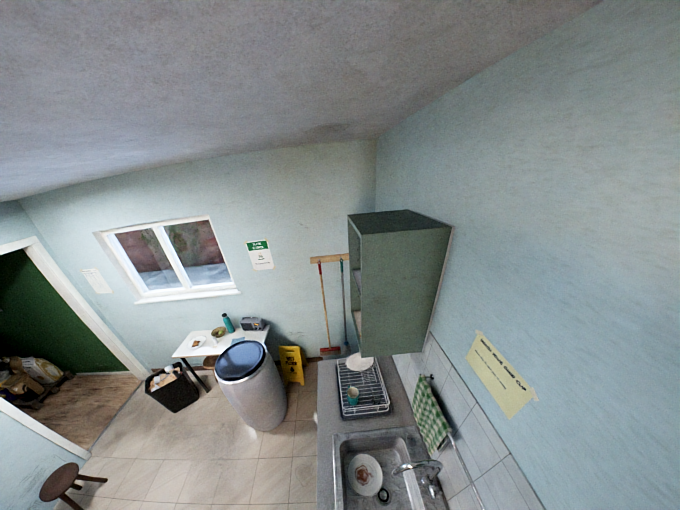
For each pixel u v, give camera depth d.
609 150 0.245
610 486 0.260
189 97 0.451
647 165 0.208
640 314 0.233
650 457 0.216
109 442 1.903
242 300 2.097
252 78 0.411
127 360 2.381
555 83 0.296
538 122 0.341
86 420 2.118
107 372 2.693
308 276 1.972
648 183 0.210
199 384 2.500
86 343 2.379
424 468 0.926
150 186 1.478
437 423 0.758
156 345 2.424
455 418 0.725
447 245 0.678
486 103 0.451
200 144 0.956
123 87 0.349
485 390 0.569
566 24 0.255
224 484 1.586
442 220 0.717
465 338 0.650
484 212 0.515
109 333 2.171
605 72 0.227
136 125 0.559
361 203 1.623
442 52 0.364
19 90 0.266
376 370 1.453
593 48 0.232
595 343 0.293
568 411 0.337
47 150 0.573
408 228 0.669
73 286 1.850
